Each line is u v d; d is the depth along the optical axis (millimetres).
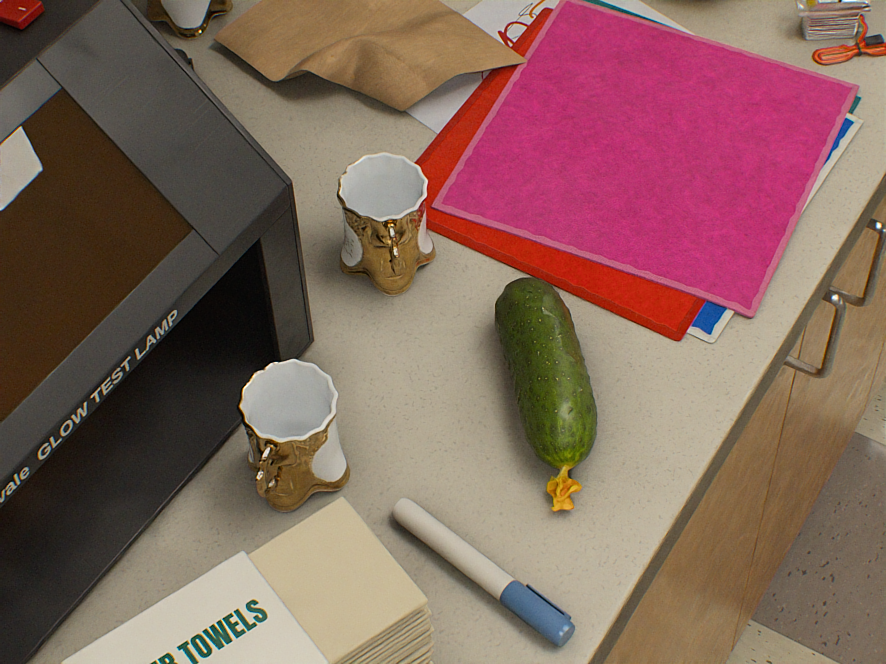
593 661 1043
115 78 1000
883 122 1291
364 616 903
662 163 1262
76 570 1066
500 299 1157
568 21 1354
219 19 1375
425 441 1130
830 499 2146
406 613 905
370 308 1197
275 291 1093
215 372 1154
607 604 1056
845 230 1229
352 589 913
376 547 928
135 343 977
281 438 1042
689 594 1484
